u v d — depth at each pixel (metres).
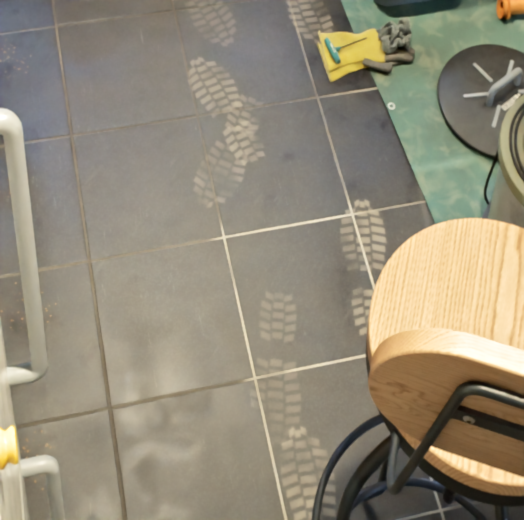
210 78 2.715
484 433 1.155
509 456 1.177
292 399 2.254
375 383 1.146
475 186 2.584
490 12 2.902
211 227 2.473
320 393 2.265
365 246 2.472
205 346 2.307
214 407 2.232
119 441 2.179
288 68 2.750
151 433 2.192
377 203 2.540
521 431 1.116
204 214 2.491
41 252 2.407
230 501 2.127
